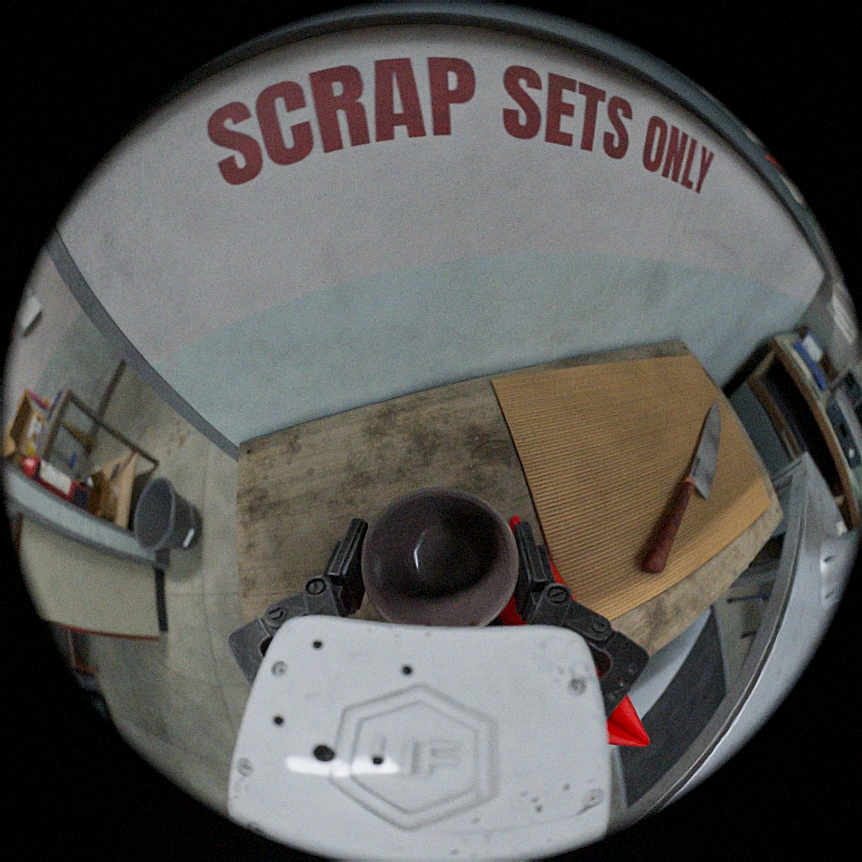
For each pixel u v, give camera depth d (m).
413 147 0.124
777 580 0.186
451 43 0.053
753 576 0.432
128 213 0.072
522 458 0.290
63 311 0.798
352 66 0.060
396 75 0.073
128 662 0.549
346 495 0.285
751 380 0.576
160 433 1.305
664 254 0.229
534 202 0.175
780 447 0.473
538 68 0.068
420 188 0.153
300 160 0.111
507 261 0.224
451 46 0.055
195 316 0.174
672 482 0.260
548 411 0.318
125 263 0.100
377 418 0.331
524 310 0.281
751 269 0.242
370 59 0.058
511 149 0.133
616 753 0.441
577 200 0.174
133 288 0.120
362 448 0.312
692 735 0.356
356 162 0.125
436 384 0.352
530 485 0.275
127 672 0.507
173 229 0.107
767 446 0.534
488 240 0.203
